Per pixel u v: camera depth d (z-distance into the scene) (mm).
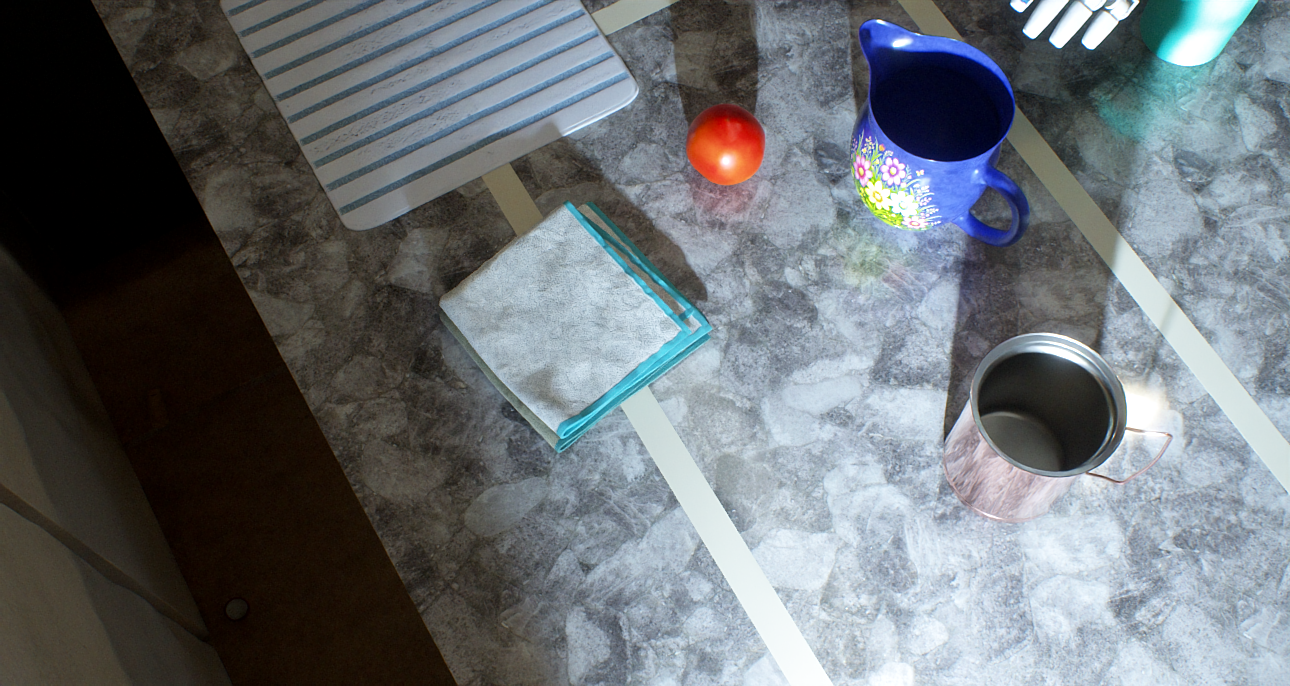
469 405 939
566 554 899
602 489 916
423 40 1054
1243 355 956
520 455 926
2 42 1342
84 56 1412
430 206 999
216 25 1060
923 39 911
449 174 1008
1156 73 1046
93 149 1533
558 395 920
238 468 1708
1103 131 1026
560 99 1033
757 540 903
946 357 954
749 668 871
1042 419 921
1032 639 879
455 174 1008
